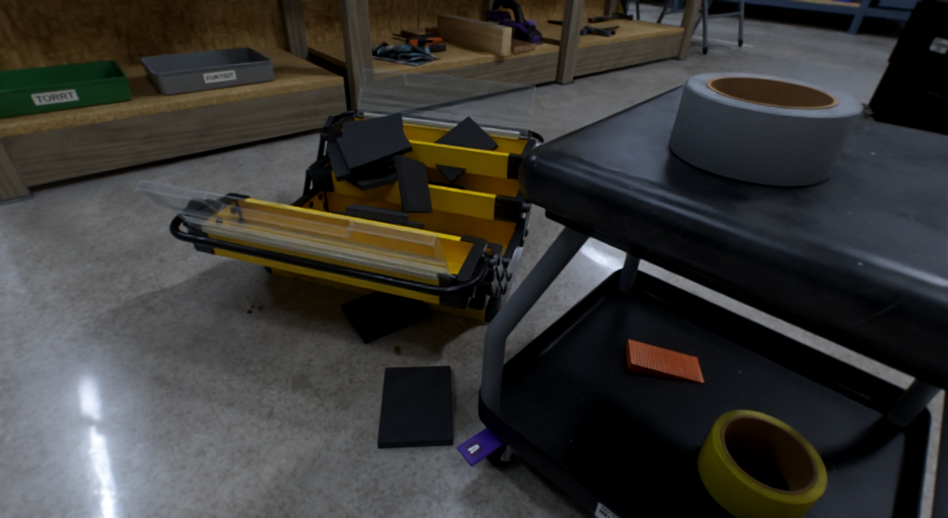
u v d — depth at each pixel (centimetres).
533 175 35.4
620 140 37.3
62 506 50.7
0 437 57.3
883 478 47.8
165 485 52.9
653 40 234.2
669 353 60.8
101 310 76.7
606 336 64.0
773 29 359.3
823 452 50.1
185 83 123.1
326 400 63.1
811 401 55.7
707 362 60.5
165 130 119.8
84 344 70.4
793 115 28.2
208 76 125.6
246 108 129.5
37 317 74.9
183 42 157.2
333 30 186.1
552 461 45.2
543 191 35.2
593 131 38.9
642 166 33.1
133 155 117.9
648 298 71.1
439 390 63.4
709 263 28.6
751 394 56.4
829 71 241.1
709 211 28.4
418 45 185.4
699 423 52.7
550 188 34.6
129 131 115.1
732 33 337.6
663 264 32.9
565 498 52.9
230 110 127.2
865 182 31.8
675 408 54.4
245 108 129.3
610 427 52.0
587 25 244.6
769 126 28.9
